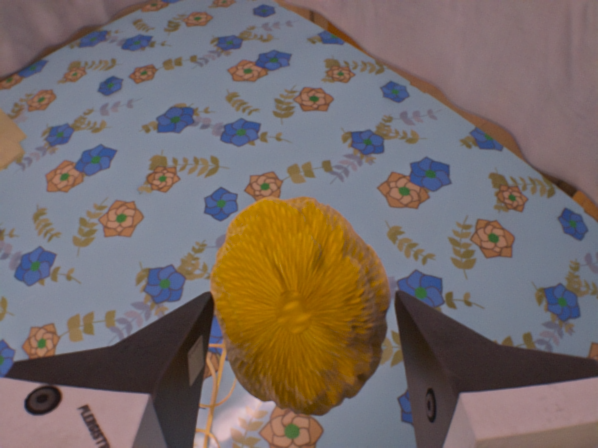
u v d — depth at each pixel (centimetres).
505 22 39.4
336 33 155.1
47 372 8.4
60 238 40.9
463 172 45.5
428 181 44.8
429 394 9.5
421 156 46.7
